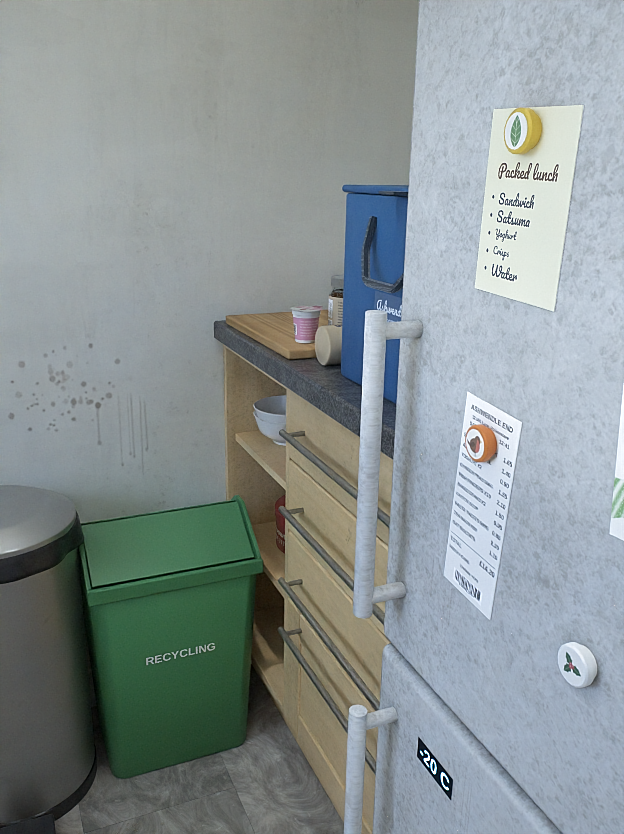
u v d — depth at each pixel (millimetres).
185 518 1578
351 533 1166
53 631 1397
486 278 659
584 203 547
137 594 1455
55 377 1569
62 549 1377
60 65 1409
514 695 688
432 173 720
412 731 878
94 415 1625
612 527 553
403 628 871
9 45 1368
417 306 770
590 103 532
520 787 714
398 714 906
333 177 1684
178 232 1584
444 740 812
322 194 1685
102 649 1476
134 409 1656
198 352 1677
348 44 1612
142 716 1559
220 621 1557
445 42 679
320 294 1754
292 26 1555
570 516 595
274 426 1621
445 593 779
